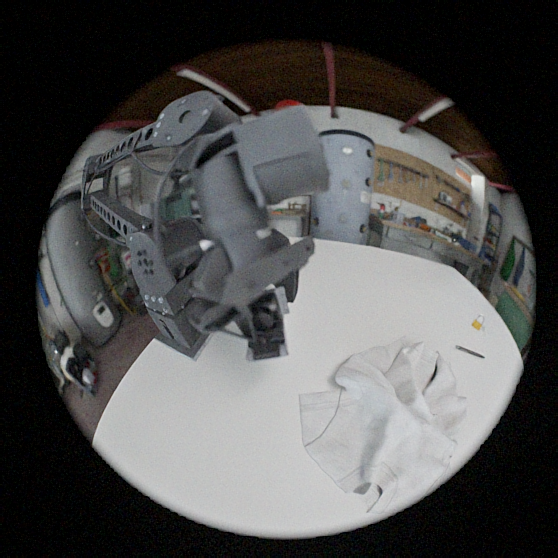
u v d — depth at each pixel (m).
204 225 0.103
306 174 0.081
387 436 0.076
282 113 0.052
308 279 0.407
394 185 1.391
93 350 0.599
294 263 0.126
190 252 0.098
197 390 0.152
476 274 0.986
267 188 0.090
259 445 0.103
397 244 1.836
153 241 0.107
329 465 0.077
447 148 0.591
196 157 0.068
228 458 0.083
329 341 0.234
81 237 0.396
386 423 0.089
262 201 0.090
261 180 0.085
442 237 1.059
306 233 2.167
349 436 0.106
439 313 0.269
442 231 1.408
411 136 0.831
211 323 0.104
